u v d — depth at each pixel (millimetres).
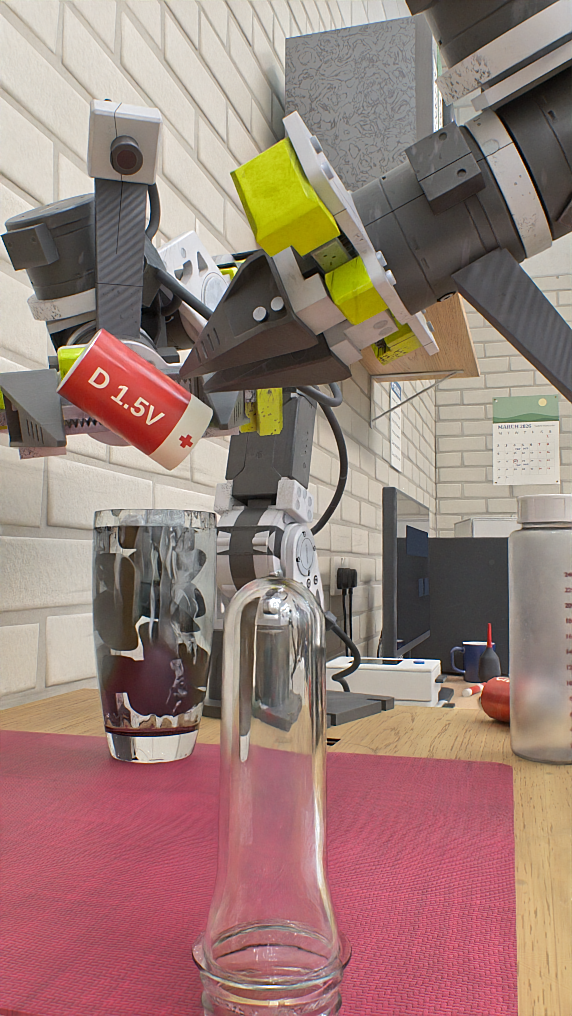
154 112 423
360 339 351
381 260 298
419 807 397
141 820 374
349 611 1908
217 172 1184
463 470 3901
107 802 402
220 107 1200
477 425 3897
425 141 291
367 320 338
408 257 304
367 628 2238
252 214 259
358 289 298
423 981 229
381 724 622
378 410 2447
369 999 219
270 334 312
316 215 257
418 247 303
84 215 447
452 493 3908
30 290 735
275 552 649
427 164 289
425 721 634
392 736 577
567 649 493
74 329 489
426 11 289
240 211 1288
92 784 435
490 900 285
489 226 297
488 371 3899
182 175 1063
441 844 344
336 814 386
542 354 295
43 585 749
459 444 3914
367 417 2283
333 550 1855
